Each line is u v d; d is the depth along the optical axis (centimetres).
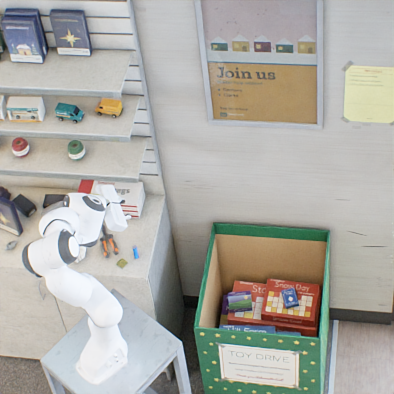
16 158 406.4
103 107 380.4
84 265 411.3
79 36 365.8
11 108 381.9
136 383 369.7
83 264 411.7
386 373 459.1
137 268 407.1
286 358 408.1
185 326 489.5
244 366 418.8
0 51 379.0
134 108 384.4
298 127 387.3
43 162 403.0
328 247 424.4
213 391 439.4
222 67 372.6
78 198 367.8
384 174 400.0
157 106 394.5
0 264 416.8
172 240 455.3
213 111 390.8
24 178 440.8
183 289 486.1
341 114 379.6
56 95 394.6
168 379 469.7
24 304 439.5
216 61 370.9
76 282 334.5
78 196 369.0
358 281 455.9
